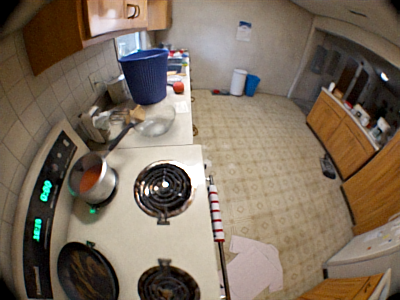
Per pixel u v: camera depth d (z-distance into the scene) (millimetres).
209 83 2778
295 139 2046
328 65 2216
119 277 248
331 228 1084
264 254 998
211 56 2283
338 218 1153
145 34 1333
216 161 1669
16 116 129
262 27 1760
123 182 464
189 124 688
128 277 256
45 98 262
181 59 1620
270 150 1841
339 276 499
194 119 2151
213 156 1713
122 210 397
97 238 314
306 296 507
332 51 1850
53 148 298
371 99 2828
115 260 283
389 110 2081
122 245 321
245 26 1770
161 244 346
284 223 1198
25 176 179
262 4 1349
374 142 869
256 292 748
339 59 1974
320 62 2123
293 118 2463
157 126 668
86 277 198
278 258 958
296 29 1662
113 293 176
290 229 1149
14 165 130
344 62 1987
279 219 1230
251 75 2619
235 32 1884
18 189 136
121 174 484
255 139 1957
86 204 381
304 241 1042
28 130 197
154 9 1053
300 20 1462
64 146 359
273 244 1062
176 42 1973
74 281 166
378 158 740
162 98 812
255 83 2513
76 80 438
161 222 388
